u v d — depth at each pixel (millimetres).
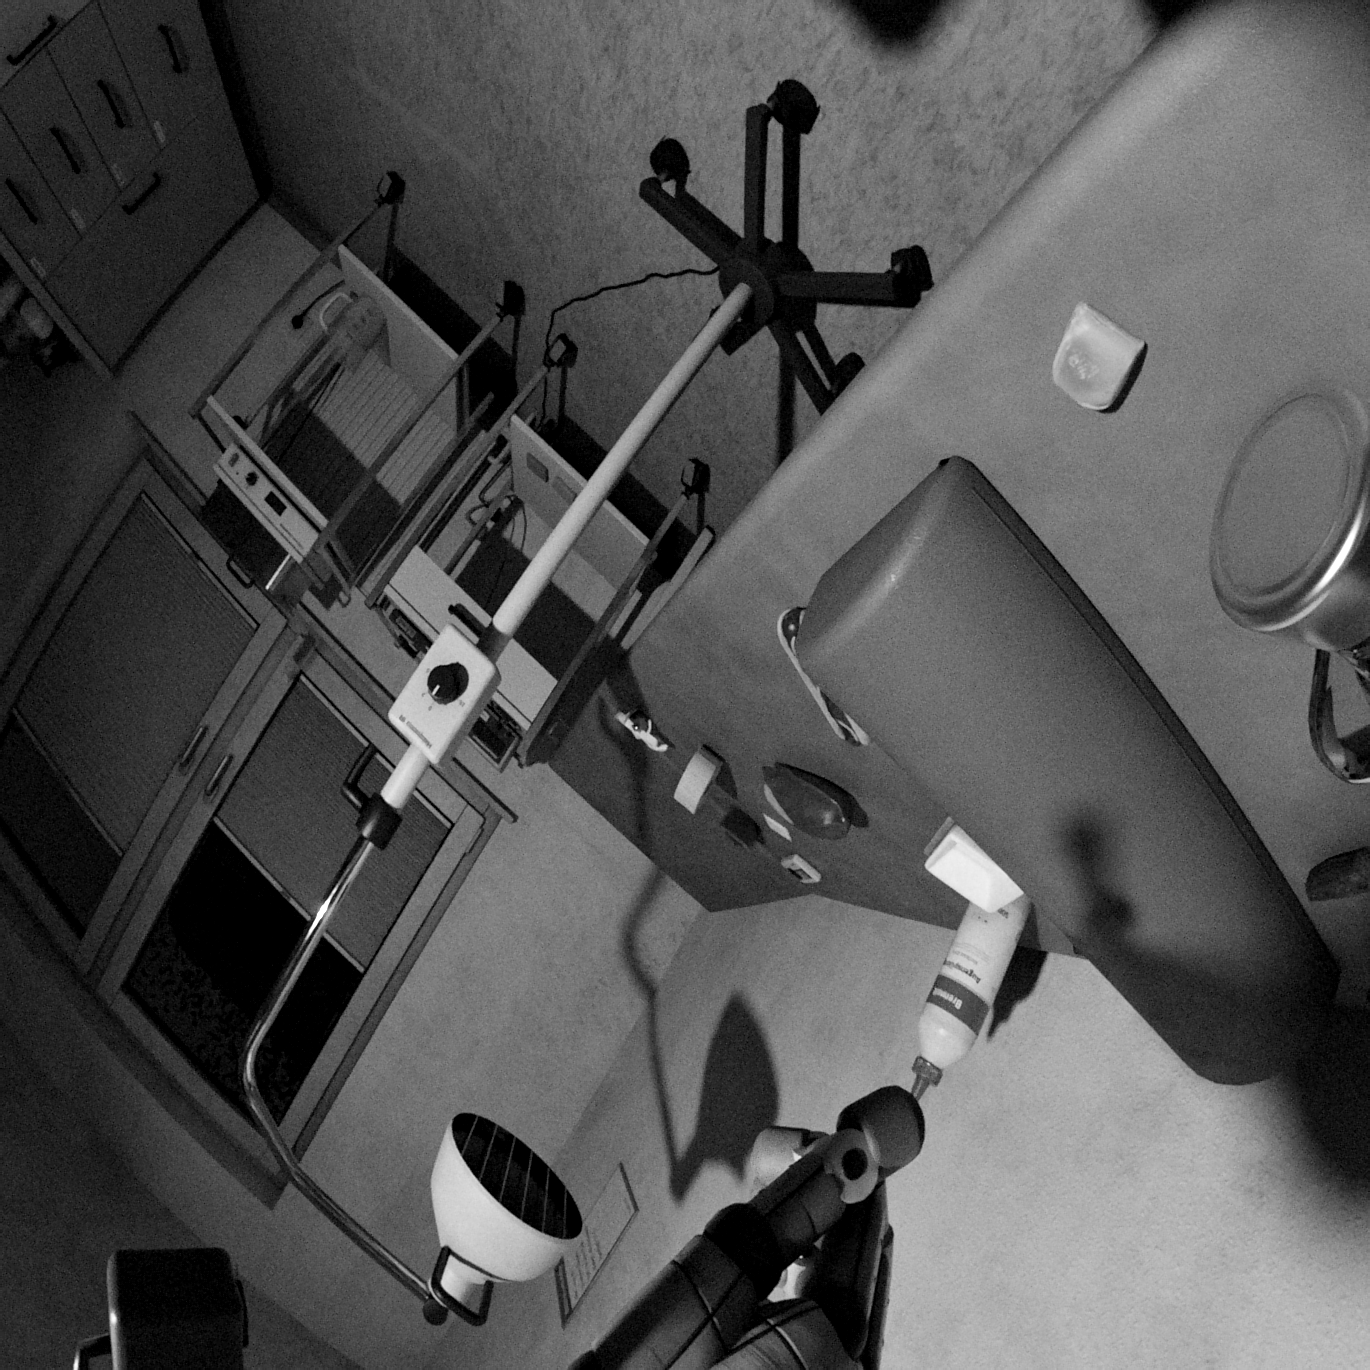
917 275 861
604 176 1145
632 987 2038
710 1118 1309
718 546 597
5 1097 1230
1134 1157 521
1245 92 126
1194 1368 343
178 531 1904
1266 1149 401
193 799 1825
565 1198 716
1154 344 208
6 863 1560
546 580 820
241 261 1935
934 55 644
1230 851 329
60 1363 826
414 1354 1670
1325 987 339
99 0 912
